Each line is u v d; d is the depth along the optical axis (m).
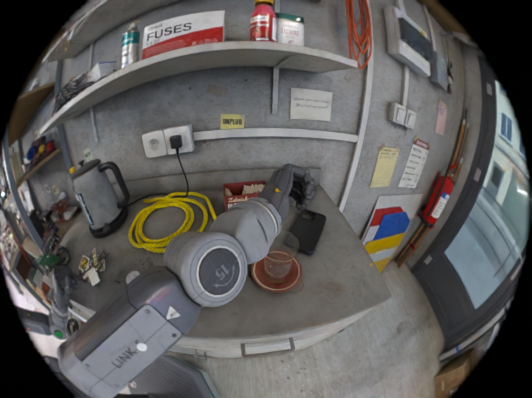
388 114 0.496
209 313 0.256
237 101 0.449
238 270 0.138
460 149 0.552
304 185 0.275
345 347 0.758
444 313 0.590
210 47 0.202
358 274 0.321
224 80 0.403
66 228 0.407
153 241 0.372
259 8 0.176
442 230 0.829
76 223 0.396
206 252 0.121
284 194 0.216
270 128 0.498
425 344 0.524
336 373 0.610
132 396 0.181
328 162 0.611
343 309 0.259
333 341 0.812
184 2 0.193
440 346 0.408
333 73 0.410
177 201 0.515
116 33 0.176
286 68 0.393
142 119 0.419
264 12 0.180
